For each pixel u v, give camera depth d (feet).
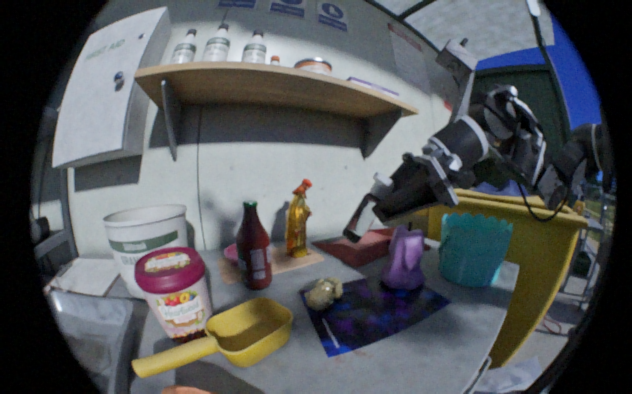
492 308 0.646
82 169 0.712
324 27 1.912
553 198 0.447
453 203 0.445
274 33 1.626
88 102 0.425
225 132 1.614
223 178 1.669
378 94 1.554
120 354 0.178
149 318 0.555
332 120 2.171
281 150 1.925
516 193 1.672
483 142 0.468
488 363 0.470
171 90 0.951
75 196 0.660
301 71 1.179
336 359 0.576
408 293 1.006
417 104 2.991
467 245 0.930
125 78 0.632
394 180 0.782
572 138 0.342
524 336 0.776
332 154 2.227
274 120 1.840
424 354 0.525
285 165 1.968
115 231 0.555
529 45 1.333
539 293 0.787
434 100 3.321
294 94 1.538
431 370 0.429
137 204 1.215
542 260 0.840
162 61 1.067
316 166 2.145
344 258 1.516
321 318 0.845
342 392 0.407
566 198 0.414
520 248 1.113
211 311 0.688
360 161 2.443
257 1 1.373
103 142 0.648
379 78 2.472
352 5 2.056
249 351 0.475
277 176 1.940
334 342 0.674
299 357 0.584
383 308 0.897
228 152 1.660
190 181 1.504
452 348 0.504
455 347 0.503
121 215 0.838
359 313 0.874
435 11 2.137
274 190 1.943
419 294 0.976
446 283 1.037
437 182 0.443
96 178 0.870
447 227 1.100
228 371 0.445
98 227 0.913
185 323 0.513
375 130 2.228
